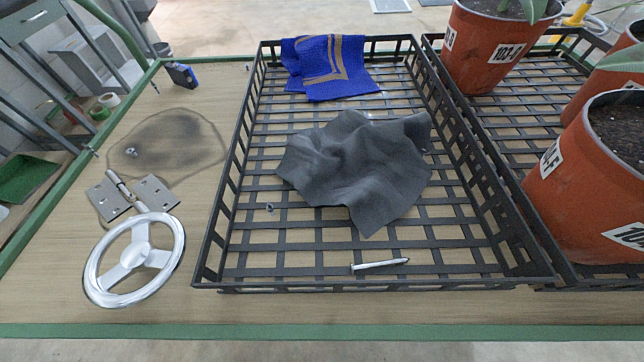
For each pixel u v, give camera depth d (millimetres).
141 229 316
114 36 2043
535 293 294
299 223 360
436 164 418
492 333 262
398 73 599
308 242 342
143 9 2132
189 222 374
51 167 1215
